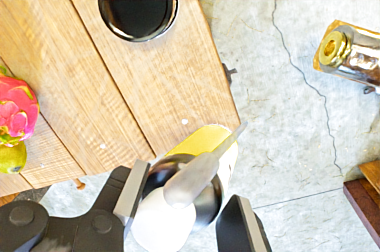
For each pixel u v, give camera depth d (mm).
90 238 54
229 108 316
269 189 1548
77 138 362
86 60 294
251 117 1274
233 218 97
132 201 74
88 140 362
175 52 282
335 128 1267
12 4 261
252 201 1620
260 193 1573
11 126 253
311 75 1122
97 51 290
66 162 393
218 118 325
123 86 310
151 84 306
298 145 1346
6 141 247
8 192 454
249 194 1585
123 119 337
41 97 327
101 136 356
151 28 229
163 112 327
